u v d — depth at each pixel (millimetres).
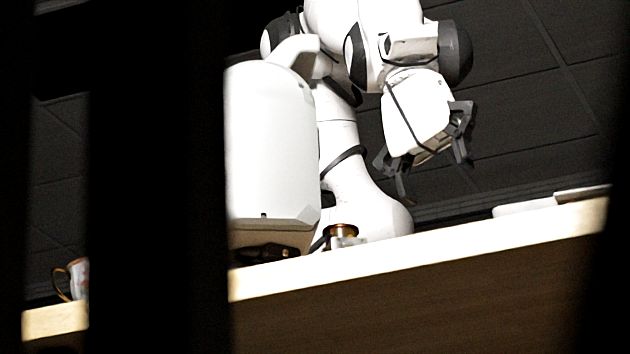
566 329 228
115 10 586
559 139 6369
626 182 230
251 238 2094
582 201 1831
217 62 594
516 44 5670
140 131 561
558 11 5478
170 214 543
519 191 6726
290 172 2089
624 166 231
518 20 5521
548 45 5682
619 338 217
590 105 6146
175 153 552
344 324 2048
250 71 2143
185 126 557
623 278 221
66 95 5843
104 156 563
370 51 2256
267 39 2704
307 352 2140
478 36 5608
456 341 2126
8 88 732
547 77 5900
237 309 1983
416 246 1890
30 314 2064
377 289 1942
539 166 6586
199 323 534
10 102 731
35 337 2047
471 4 5412
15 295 702
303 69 2269
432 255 1877
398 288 1942
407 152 2221
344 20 2523
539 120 6211
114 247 547
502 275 1918
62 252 7183
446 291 1958
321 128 2748
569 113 6169
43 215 6814
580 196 1938
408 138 2177
